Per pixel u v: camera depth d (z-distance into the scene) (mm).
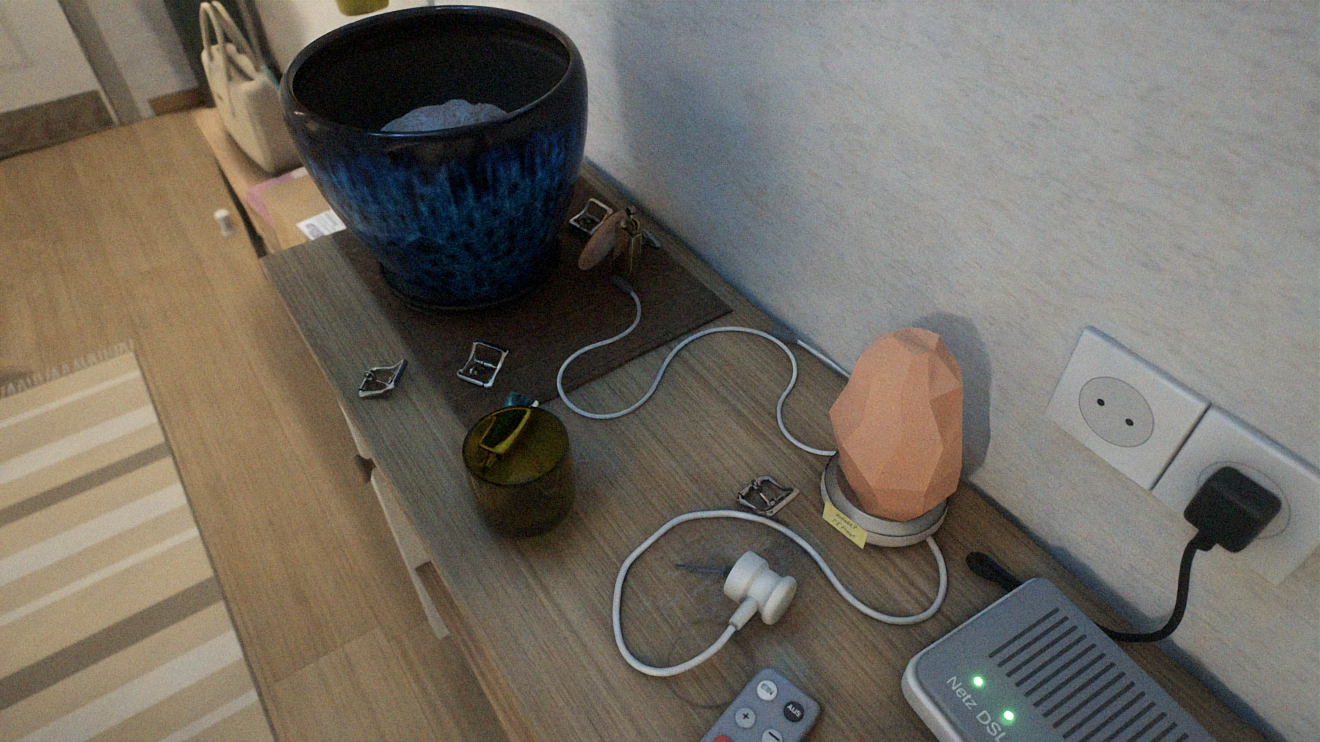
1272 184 415
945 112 562
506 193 679
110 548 1560
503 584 617
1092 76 468
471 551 637
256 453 1727
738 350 793
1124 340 521
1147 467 535
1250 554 500
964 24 522
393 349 793
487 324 811
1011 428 633
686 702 555
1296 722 532
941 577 617
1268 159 412
